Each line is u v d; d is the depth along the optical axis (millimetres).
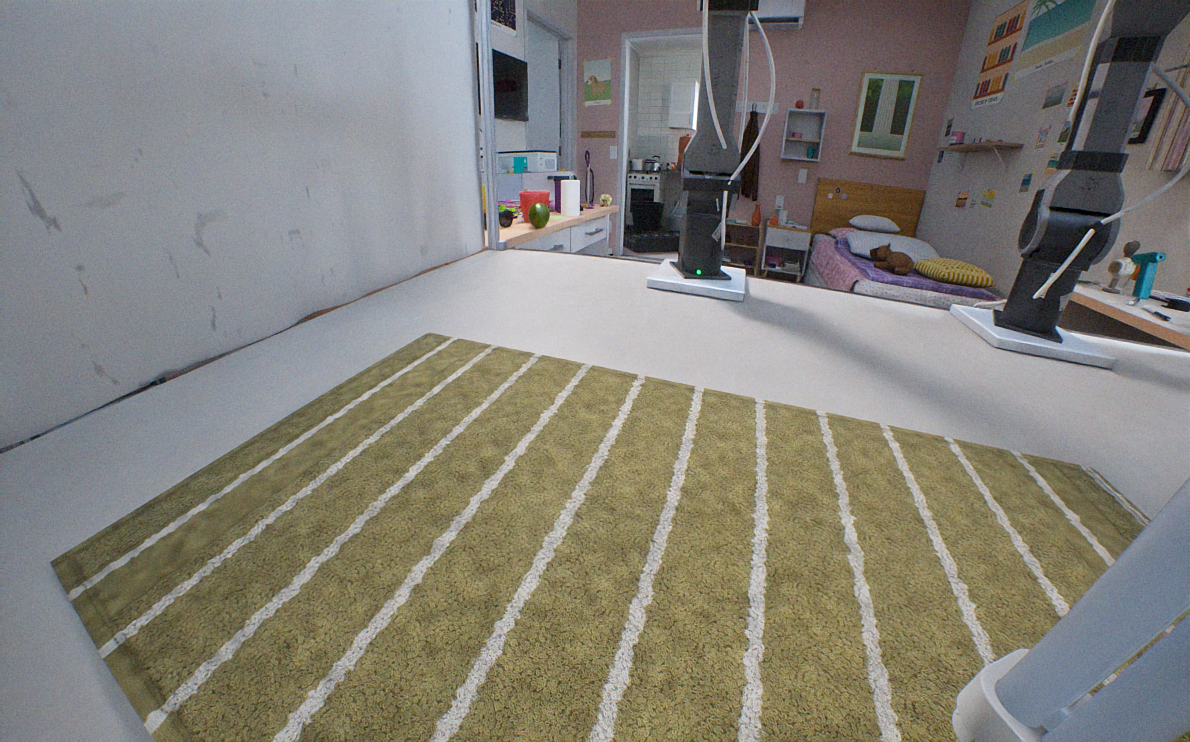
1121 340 472
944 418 292
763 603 162
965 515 197
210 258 362
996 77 2090
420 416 289
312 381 340
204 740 107
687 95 5322
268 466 232
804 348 412
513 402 308
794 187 3480
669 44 5202
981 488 215
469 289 583
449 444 261
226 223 368
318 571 171
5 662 119
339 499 212
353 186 518
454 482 230
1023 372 367
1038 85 1718
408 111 582
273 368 362
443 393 318
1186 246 982
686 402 309
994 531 185
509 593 169
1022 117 1838
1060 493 206
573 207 1504
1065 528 183
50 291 251
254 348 405
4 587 145
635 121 5925
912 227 3146
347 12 440
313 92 425
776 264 3650
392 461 244
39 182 236
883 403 313
